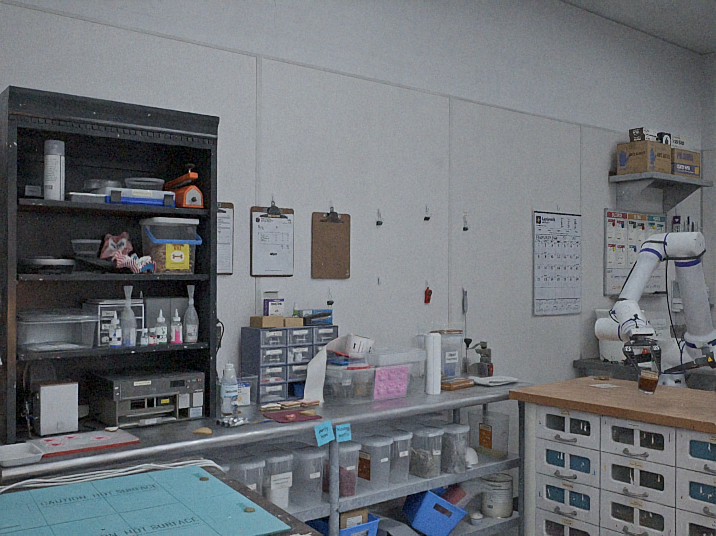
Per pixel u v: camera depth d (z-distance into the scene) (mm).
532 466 3196
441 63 3914
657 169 4770
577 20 4680
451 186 3961
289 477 2730
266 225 3214
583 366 4564
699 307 3437
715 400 3026
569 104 4628
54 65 2670
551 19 4511
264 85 3227
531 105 4390
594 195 4800
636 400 3018
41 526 1629
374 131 3623
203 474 2045
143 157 2852
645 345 2946
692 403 2954
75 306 2691
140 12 2873
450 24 3956
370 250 3608
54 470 2072
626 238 5016
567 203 4616
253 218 3172
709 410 2806
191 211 2663
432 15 3872
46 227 2627
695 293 3419
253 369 3022
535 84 4414
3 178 2304
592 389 3296
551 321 4516
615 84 4952
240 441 2446
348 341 3155
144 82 2883
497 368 4201
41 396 2380
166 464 2153
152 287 2876
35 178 2603
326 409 2873
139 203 2553
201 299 2763
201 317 2763
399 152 3727
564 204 4597
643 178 4790
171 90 2954
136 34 2863
